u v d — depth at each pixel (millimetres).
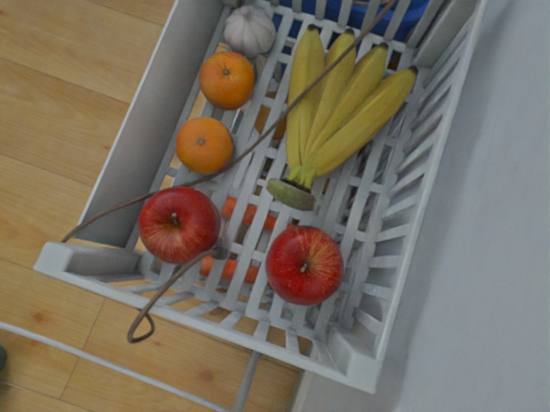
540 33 261
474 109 330
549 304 159
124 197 389
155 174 420
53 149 816
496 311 193
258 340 272
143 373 739
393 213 365
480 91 331
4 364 739
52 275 275
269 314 395
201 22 427
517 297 181
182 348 746
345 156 388
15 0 875
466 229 260
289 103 407
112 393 733
